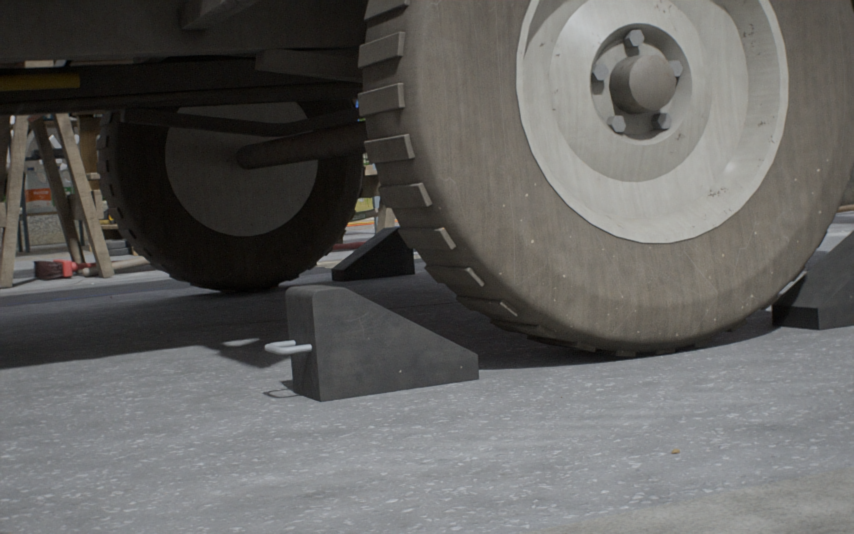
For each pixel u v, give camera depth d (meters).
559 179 1.642
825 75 1.733
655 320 1.643
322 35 1.962
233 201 3.335
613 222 1.644
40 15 1.805
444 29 1.521
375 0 1.629
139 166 3.230
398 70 1.542
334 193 3.429
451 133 1.528
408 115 1.536
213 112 3.308
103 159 3.281
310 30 1.955
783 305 1.863
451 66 1.523
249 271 3.347
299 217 3.403
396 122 1.563
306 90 2.526
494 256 1.559
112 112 3.234
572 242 1.597
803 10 1.719
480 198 1.543
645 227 1.665
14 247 4.459
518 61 1.567
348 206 3.450
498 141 1.554
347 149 2.601
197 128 2.960
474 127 1.535
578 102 1.650
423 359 1.572
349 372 1.536
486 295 1.618
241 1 1.577
